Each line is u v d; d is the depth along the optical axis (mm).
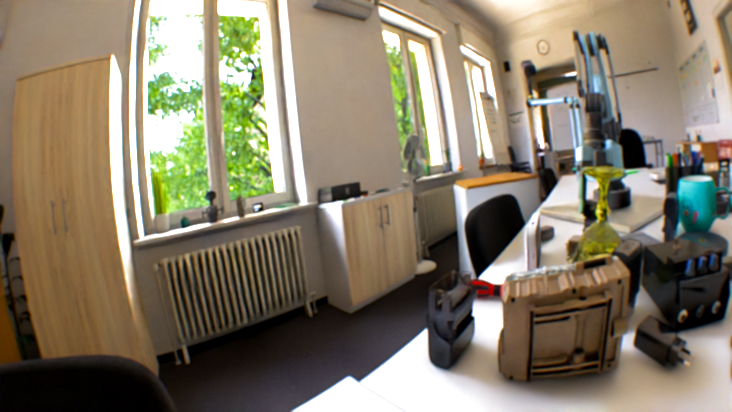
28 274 807
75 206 1055
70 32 1197
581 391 159
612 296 145
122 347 1177
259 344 1928
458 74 4327
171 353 1696
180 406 1204
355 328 1992
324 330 2039
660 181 672
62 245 987
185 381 1448
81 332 1015
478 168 4566
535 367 198
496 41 5592
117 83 1375
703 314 88
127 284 1256
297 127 2462
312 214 2520
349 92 2830
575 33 575
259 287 2047
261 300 2052
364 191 2649
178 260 1710
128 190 1585
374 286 2365
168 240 1747
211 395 1332
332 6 2628
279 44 2609
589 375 169
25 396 109
